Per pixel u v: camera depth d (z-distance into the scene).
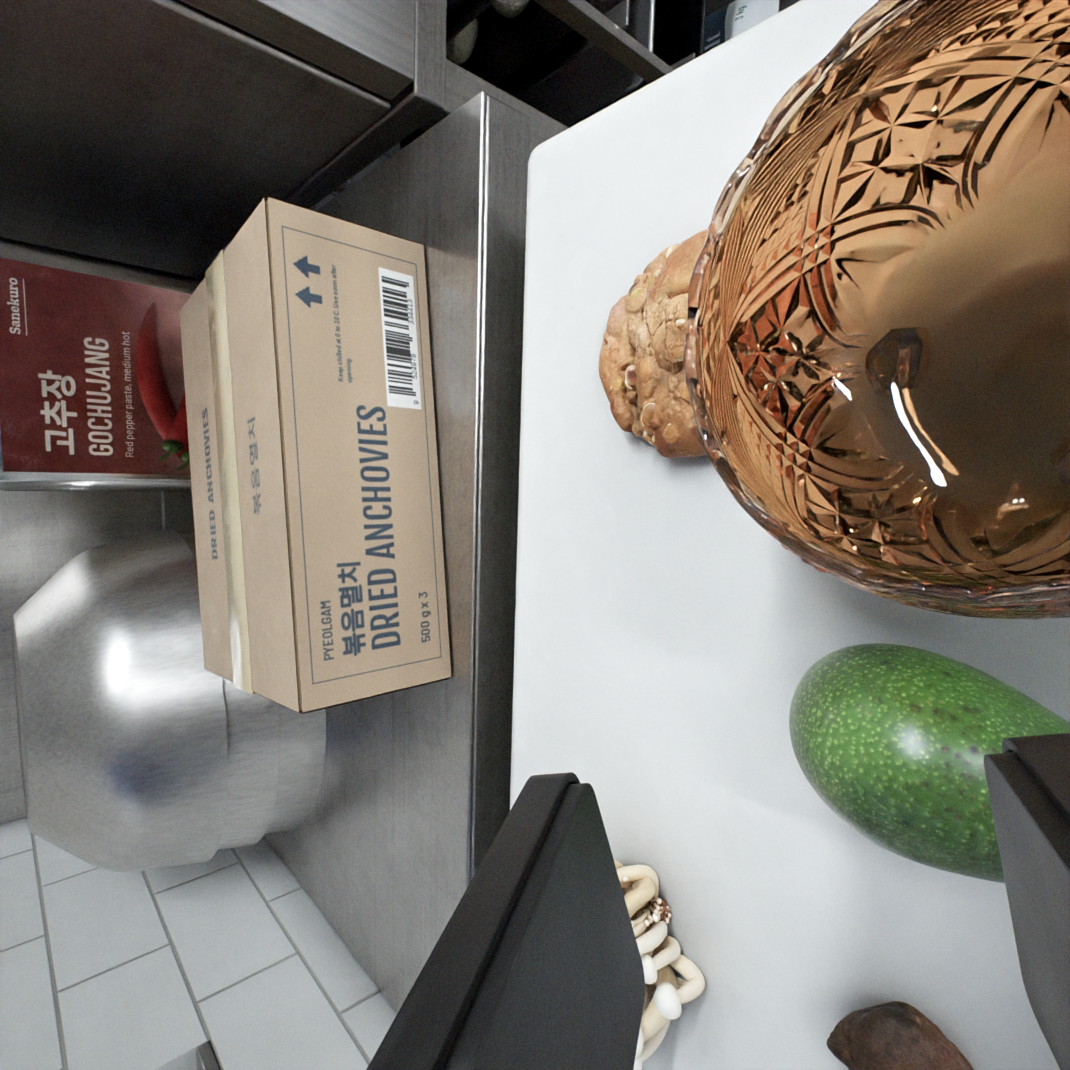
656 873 0.341
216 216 0.705
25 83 0.464
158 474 0.678
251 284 0.425
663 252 0.299
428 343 0.477
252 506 0.450
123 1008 0.588
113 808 0.576
